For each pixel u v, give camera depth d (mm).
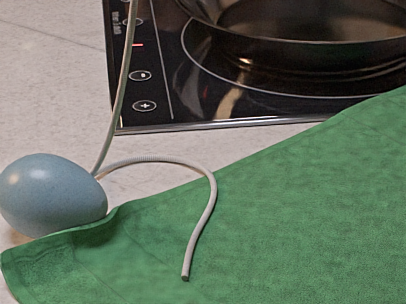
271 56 914
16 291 677
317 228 729
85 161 828
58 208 700
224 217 744
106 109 903
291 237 721
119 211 730
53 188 700
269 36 996
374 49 891
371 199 755
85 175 714
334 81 923
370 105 870
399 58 941
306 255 702
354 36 988
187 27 1037
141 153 836
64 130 873
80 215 705
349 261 694
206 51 987
